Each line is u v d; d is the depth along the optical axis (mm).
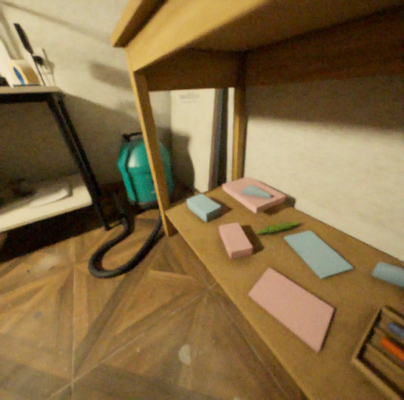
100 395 464
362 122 559
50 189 1061
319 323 417
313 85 640
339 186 674
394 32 422
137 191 1100
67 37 1021
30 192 1048
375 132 541
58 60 1037
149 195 1116
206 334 568
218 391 459
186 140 1313
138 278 758
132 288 720
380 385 322
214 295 678
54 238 1011
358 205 641
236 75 814
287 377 474
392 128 508
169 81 667
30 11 915
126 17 397
